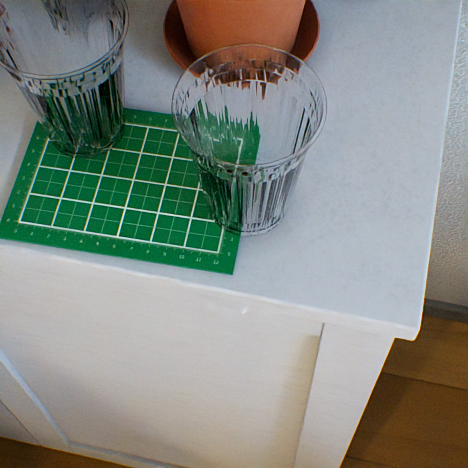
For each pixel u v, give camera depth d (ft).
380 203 2.023
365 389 2.402
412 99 2.174
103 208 2.023
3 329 2.780
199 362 2.613
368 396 2.449
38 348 2.880
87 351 2.781
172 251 1.962
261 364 2.496
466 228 4.011
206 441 3.509
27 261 2.031
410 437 4.534
